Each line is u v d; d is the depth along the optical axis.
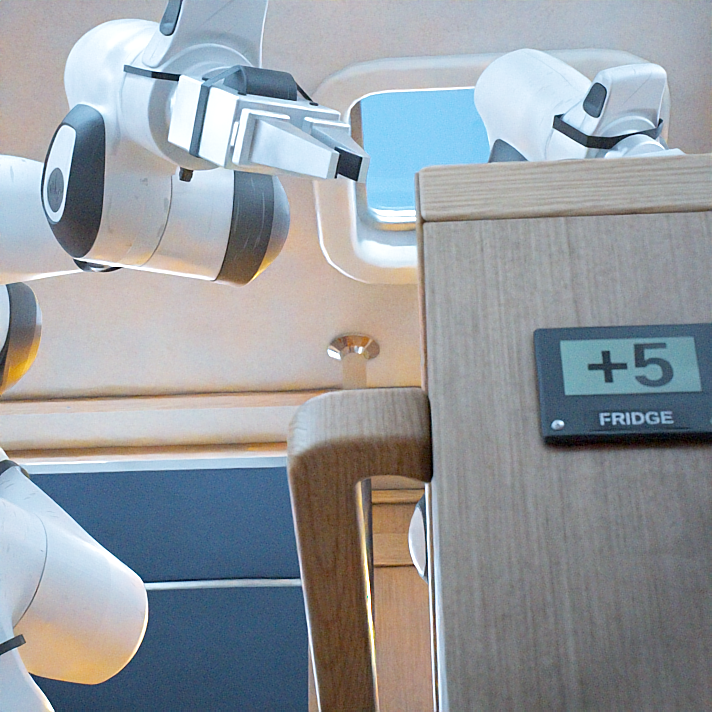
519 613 0.745
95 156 1.422
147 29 1.439
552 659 0.732
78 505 5.717
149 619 6.234
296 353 2.826
